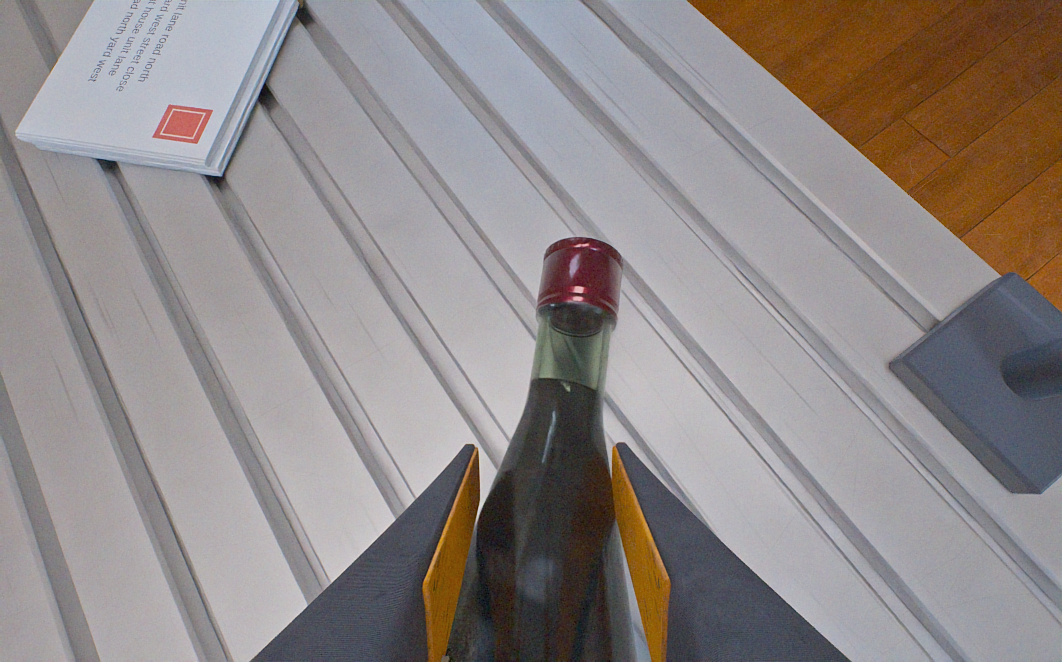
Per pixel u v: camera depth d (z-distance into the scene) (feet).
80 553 0.645
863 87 3.670
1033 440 0.568
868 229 0.700
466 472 0.458
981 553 0.572
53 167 0.837
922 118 3.559
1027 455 0.564
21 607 0.630
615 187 0.749
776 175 0.756
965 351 0.603
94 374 0.733
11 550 0.652
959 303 0.660
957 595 0.562
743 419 0.674
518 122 0.797
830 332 0.661
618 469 0.480
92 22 0.872
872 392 0.638
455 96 0.822
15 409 0.711
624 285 0.744
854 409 0.630
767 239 0.707
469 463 0.480
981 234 3.269
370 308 0.719
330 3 0.905
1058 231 3.238
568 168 0.765
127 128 0.794
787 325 0.708
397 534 0.343
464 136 0.796
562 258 0.607
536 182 0.807
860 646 0.554
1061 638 0.543
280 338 0.715
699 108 0.814
